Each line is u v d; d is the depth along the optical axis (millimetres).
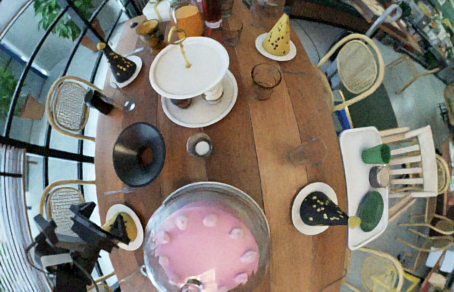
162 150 366
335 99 1178
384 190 406
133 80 493
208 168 429
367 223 382
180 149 440
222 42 512
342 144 434
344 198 401
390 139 458
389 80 1329
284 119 450
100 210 408
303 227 377
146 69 500
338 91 1202
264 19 541
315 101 461
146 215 407
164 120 458
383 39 1401
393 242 939
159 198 416
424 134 332
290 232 390
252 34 519
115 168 359
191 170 429
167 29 541
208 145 415
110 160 439
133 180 360
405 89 1312
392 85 1315
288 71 479
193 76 326
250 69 485
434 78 1462
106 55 359
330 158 426
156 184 424
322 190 396
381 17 335
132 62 472
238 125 449
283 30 387
